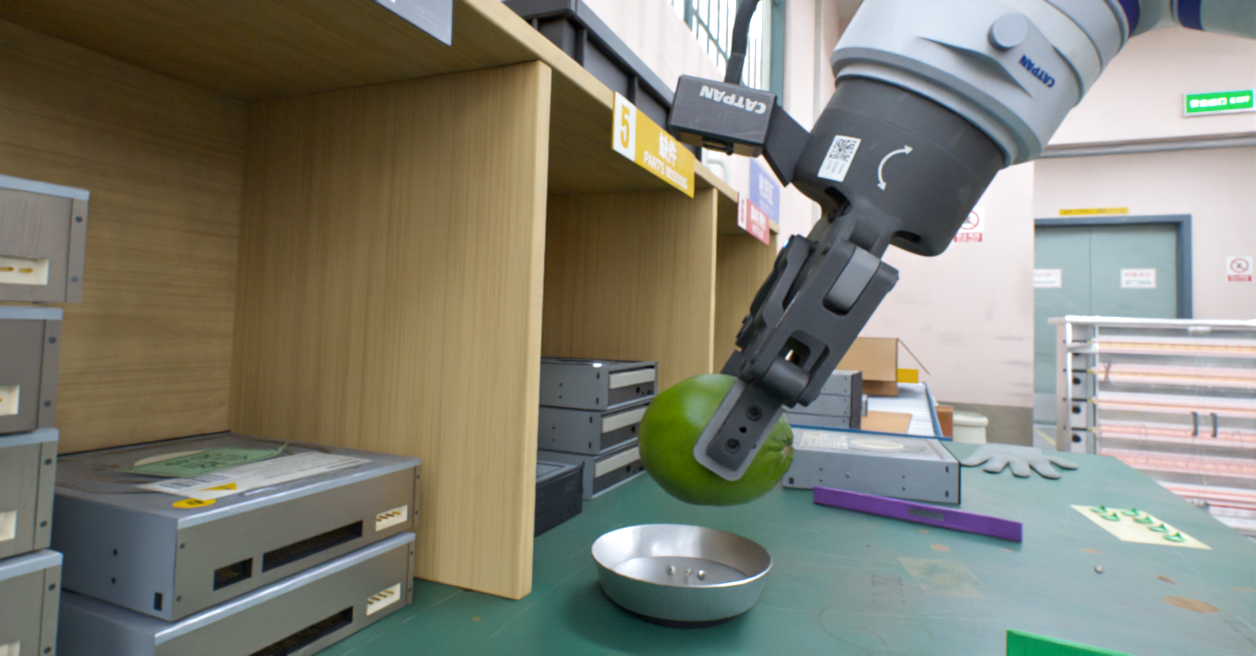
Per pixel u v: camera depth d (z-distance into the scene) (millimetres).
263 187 501
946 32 238
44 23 382
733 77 295
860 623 379
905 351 4856
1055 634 372
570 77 443
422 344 434
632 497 638
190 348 476
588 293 828
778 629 368
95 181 420
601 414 635
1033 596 426
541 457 646
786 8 3227
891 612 395
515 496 399
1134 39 4413
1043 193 7281
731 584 353
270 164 500
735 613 362
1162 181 6866
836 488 685
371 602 360
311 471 353
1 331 209
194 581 273
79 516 292
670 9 1610
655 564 429
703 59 1865
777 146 282
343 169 470
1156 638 371
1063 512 632
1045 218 7234
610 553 425
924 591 428
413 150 446
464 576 410
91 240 418
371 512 362
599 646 342
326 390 464
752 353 263
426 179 440
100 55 422
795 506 624
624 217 815
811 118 3837
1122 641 366
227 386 502
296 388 476
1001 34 223
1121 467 863
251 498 300
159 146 456
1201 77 4260
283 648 317
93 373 420
